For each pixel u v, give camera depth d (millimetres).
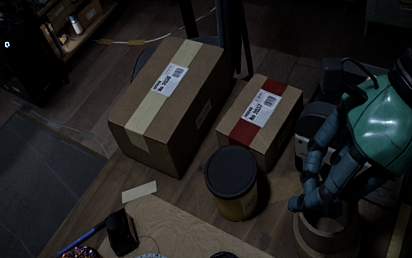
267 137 690
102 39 2710
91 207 764
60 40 2570
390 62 1961
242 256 631
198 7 2666
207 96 770
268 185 699
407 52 346
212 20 2537
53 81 2427
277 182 699
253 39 2323
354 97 365
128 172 795
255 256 626
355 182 401
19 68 2206
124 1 2953
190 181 745
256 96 755
